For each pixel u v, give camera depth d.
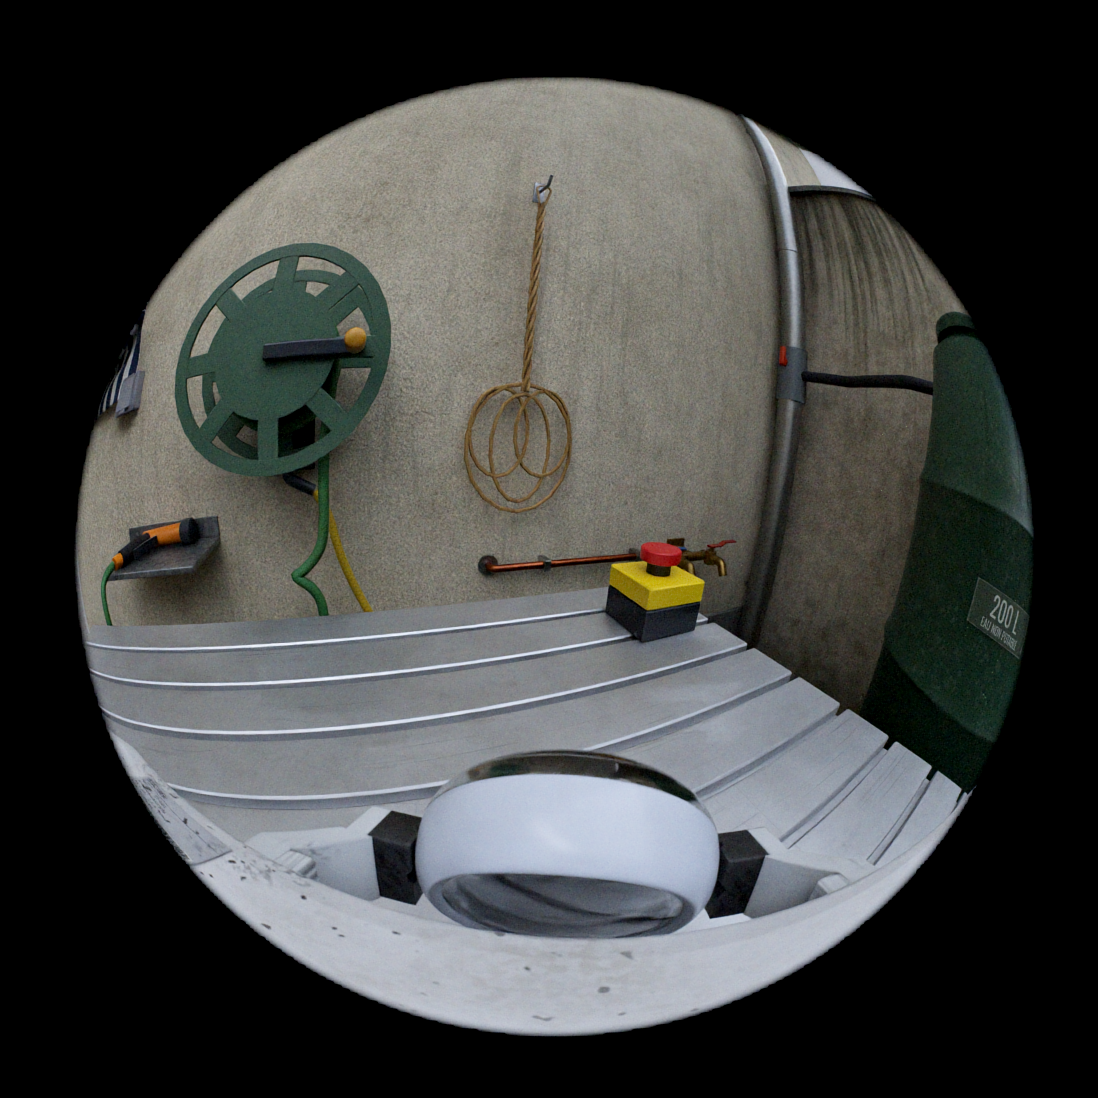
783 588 1.267
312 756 0.210
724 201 0.824
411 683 0.300
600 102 0.557
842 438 1.009
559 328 0.790
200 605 0.634
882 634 0.928
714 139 0.716
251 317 0.394
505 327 0.745
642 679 0.340
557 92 0.499
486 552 0.882
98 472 0.396
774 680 0.331
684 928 0.126
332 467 0.694
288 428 0.526
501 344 0.754
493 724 0.267
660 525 1.061
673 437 0.994
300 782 0.188
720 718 0.282
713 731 0.269
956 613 0.365
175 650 0.269
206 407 0.498
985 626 0.298
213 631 0.313
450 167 0.558
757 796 0.206
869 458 0.935
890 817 0.159
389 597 0.819
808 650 1.176
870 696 0.592
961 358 0.301
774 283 0.987
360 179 0.491
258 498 0.645
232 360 0.404
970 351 0.263
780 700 0.301
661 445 0.986
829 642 1.102
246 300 0.464
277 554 0.691
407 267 0.624
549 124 0.571
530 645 0.371
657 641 0.392
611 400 0.893
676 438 0.999
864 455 0.949
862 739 0.242
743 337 0.995
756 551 1.215
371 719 0.254
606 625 0.418
